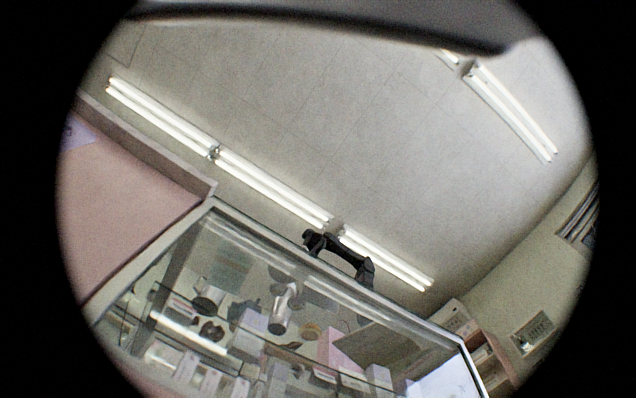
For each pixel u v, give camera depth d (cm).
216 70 187.0
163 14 16.4
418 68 183.6
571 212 199.7
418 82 187.6
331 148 209.1
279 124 202.5
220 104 197.1
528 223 232.0
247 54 182.5
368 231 238.6
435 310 277.0
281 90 192.5
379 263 244.0
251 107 197.8
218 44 179.6
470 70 178.2
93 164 39.4
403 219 232.9
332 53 181.5
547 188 217.2
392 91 190.8
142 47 178.8
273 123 202.3
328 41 178.3
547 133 197.5
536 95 185.9
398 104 194.4
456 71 183.1
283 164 215.3
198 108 198.4
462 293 266.6
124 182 41.7
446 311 248.9
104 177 39.2
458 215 230.1
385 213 230.9
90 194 34.5
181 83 190.7
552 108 188.9
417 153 208.9
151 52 180.7
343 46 179.4
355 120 200.0
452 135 202.3
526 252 225.2
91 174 37.5
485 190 219.9
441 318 249.1
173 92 193.4
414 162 212.0
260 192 224.4
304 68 186.0
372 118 199.1
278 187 217.8
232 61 184.5
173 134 199.8
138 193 42.0
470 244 242.1
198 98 195.3
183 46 179.7
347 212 231.5
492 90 182.9
